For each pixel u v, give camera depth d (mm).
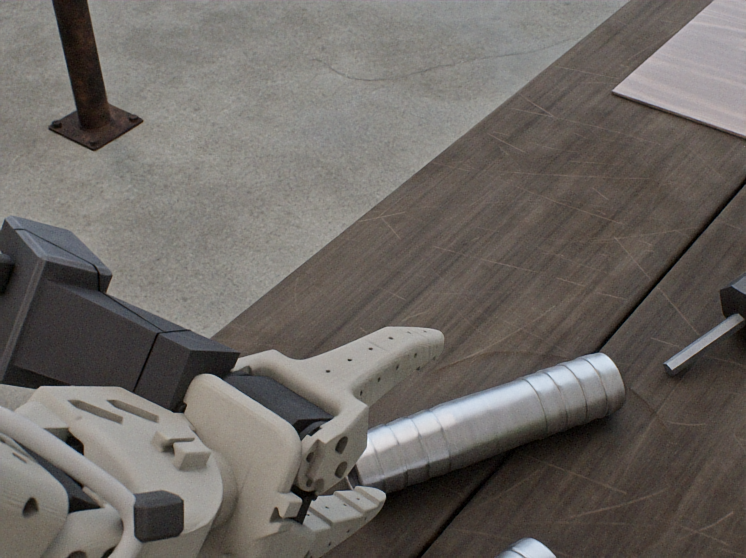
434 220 573
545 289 532
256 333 512
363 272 543
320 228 1948
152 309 1796
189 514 282
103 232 1946
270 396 332
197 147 2138
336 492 397
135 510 258
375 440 429
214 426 326
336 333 511
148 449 298
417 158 2104
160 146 2142
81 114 2153
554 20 2495
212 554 323
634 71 675
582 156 614
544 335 509
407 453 428
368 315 520
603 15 2509
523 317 518
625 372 491
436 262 548
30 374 337
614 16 732
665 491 442
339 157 2109
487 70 2339
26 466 242
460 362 496
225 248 1910
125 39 2450
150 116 2220
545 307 523
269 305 526
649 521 432
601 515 434
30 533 237
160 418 322
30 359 333
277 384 347
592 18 2499
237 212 1985
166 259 1889
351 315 520
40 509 237
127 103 2257
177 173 2075
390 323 516
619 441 462
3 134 2176
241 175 2069
